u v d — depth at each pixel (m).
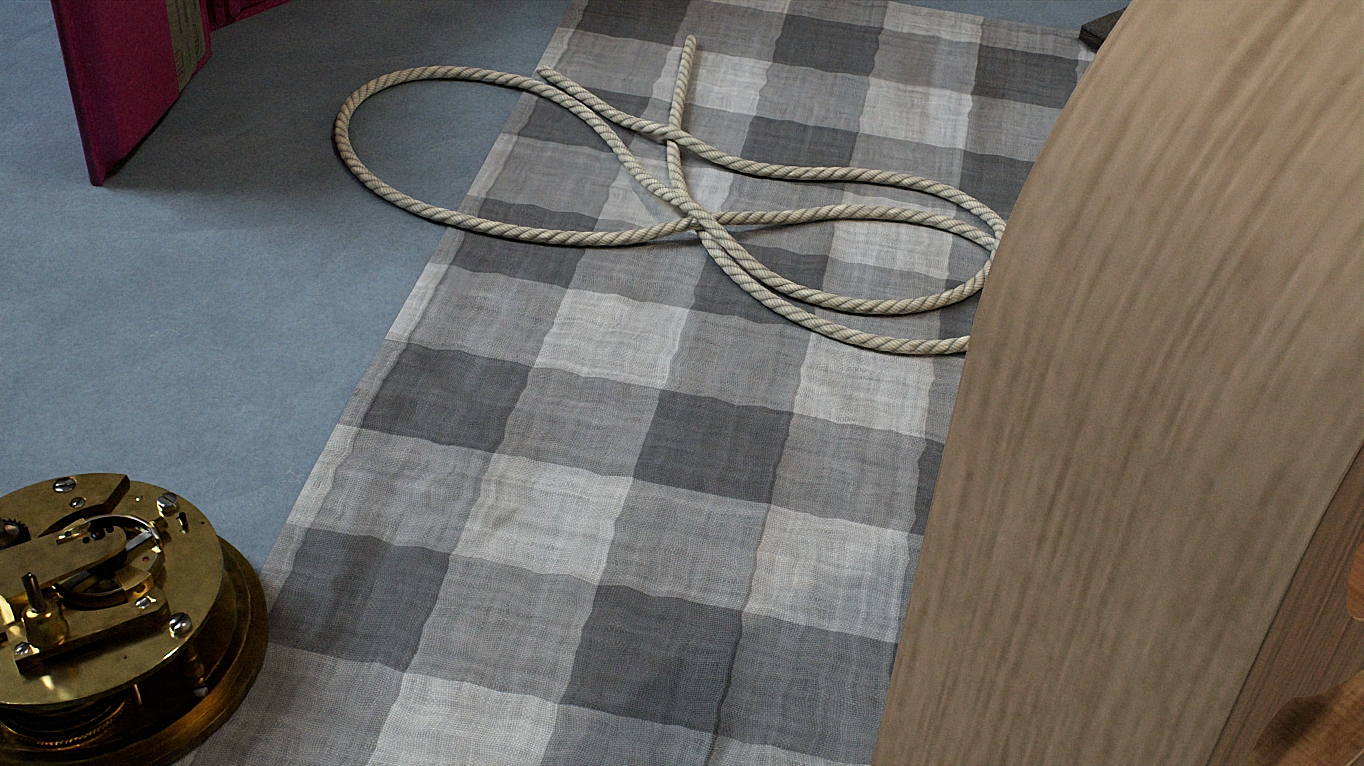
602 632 0.438
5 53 0.634
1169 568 0.277
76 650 0.390
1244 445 0.254
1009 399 0.291
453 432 0.491
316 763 0.402
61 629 0.386
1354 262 0.239
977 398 0.297
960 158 0.620
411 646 0.430
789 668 0.433
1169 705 0.290
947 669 0.339
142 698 0.401
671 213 0.582
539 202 0.581
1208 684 0.281
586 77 0.646
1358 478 0.249
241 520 0.461
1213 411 0.257
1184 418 0.261
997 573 0.313
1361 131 0.241
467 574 0.450
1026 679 0.320
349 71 0.640
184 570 0.410
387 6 0.679
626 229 0.573
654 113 0.629
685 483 0.481
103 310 0.524
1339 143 0.243
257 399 0.498
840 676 0.432
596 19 0.680
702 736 0.414
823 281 0.557
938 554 0.325
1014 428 0.293
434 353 0.517
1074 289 0.271
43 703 0.378
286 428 0.489
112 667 0.386
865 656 0.437
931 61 0.672
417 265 0.552
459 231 0.566
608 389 0.510
